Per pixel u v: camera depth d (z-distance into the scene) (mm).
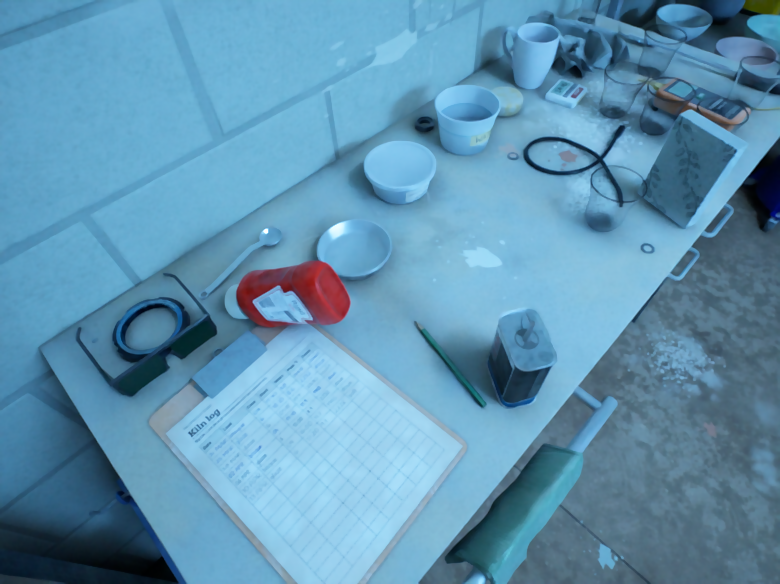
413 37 823
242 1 577
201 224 722
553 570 1201
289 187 814
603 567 1201
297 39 662
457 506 504
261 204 789
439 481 517
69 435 770
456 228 744
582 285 672
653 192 749
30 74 466
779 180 1788
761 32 1314
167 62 554
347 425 554
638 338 1592
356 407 567
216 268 709
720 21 1395
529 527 516
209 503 512
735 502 1283
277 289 563
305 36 668
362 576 463
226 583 467
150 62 540
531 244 720
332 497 508
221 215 741
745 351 1553
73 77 494
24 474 747
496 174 817
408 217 761
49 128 504
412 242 729
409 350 617
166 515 506
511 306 654
